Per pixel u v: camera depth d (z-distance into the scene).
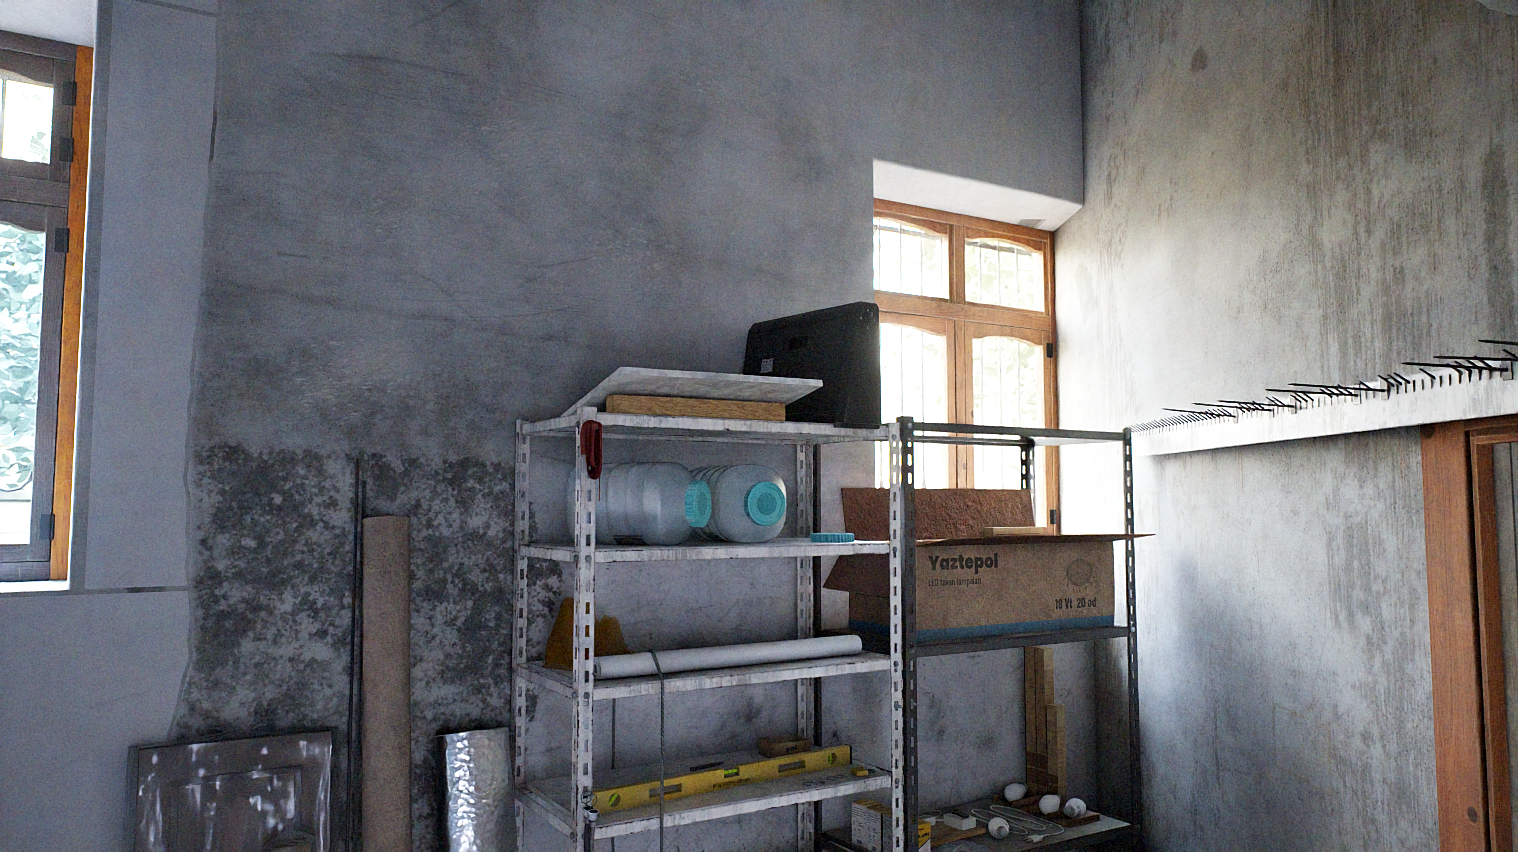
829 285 3.332
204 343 2.393
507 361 2.764
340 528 2.521
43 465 2.493
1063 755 3.439
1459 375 1.860
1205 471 2.938
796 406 2.859
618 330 2.937
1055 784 3.425
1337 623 2.288
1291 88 2.483
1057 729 3.431
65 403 2.522
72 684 2.217
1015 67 3.838
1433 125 1.974
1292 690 2.473
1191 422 2.935
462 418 2.692
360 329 2.574
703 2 3.152
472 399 2.709
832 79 3.391
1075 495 4.075
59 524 2.500
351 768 2.500
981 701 3.557
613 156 2.963
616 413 2.405
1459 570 1.880
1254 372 2.659
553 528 2.801
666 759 2.931
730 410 2.568
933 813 3.331
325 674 2.483
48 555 2.487
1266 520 2.597
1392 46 2.099
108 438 2.279
